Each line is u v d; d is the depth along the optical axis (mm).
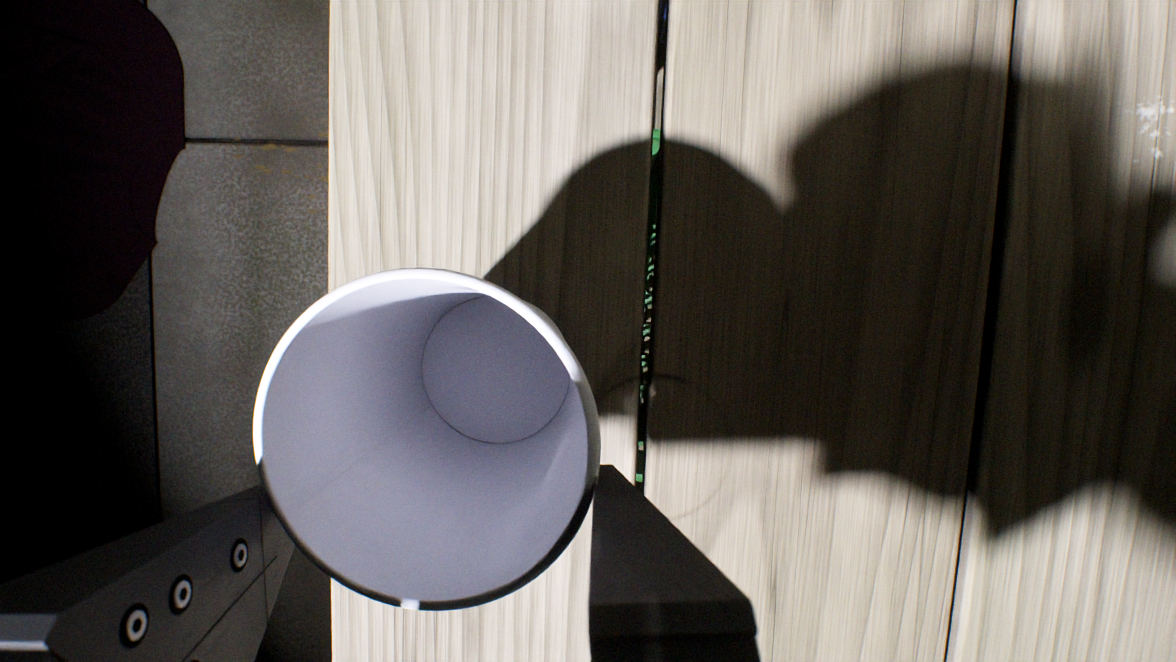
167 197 1164
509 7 265
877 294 269
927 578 280
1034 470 273
